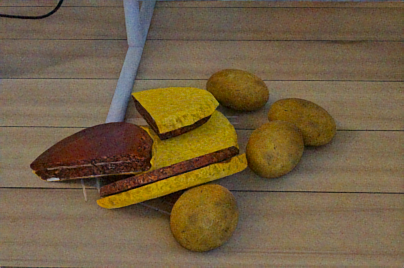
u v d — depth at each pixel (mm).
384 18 1292
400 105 1042
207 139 917
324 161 929
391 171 909
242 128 997
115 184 813
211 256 785
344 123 1004
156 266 773
